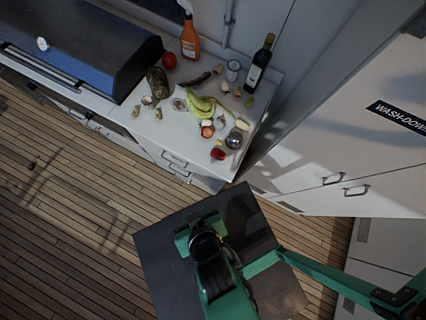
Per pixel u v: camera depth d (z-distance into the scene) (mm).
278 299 659
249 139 775
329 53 613
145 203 1564
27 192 1508
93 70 744
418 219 1143
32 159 1596
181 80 895
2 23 775
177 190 1624
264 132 1272
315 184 862
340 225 1654
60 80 752
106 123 982
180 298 634
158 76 785
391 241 1230
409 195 598
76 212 1495
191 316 620
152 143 885
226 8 747
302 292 673
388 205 714
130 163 1662
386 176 570
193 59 926
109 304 1321
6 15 774
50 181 1552
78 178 1580
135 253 1438
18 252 1371
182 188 1633
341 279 343
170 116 826
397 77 324
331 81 453
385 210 760
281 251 591
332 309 1437
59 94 903
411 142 423
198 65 934
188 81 863
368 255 1332
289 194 1173
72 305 1300
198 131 815
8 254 1362
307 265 443
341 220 1669
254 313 233
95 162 1637
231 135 753
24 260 1359
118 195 1566
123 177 1617
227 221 729
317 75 621
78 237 1438
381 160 520
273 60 850
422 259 1029
